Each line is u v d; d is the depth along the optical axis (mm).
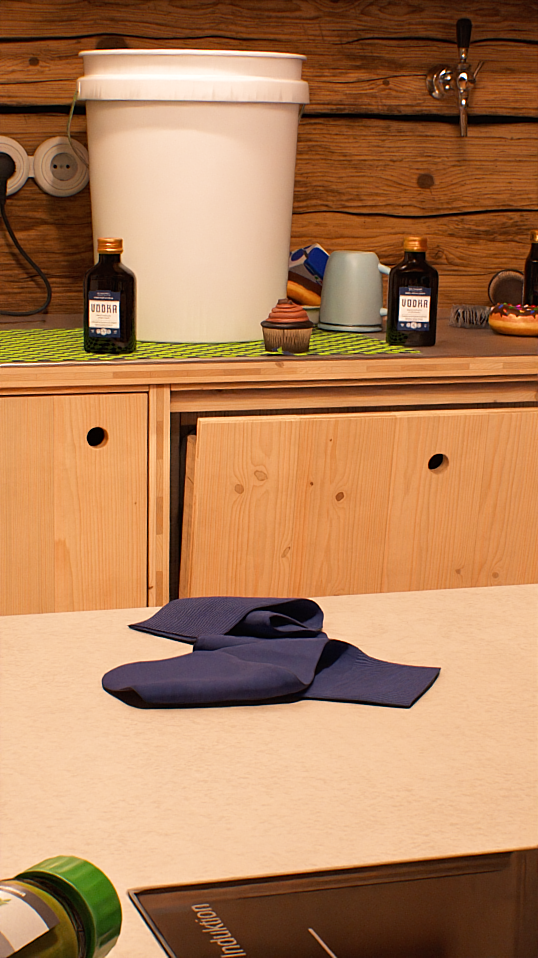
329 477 2392
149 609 1173
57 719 954
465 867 770
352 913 723
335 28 3047
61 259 2976
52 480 2404
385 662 1049
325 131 3069
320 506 2401
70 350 2498
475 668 1055
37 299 2977
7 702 981
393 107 3093
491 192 3168
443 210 3146
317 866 769
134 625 1125
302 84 2604
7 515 2395
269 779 871
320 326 2787
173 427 2507
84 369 2384
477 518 2473
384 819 823
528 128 3168
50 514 2411
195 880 753
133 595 2460
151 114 2531
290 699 993
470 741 929
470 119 3188
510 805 842
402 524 2443
